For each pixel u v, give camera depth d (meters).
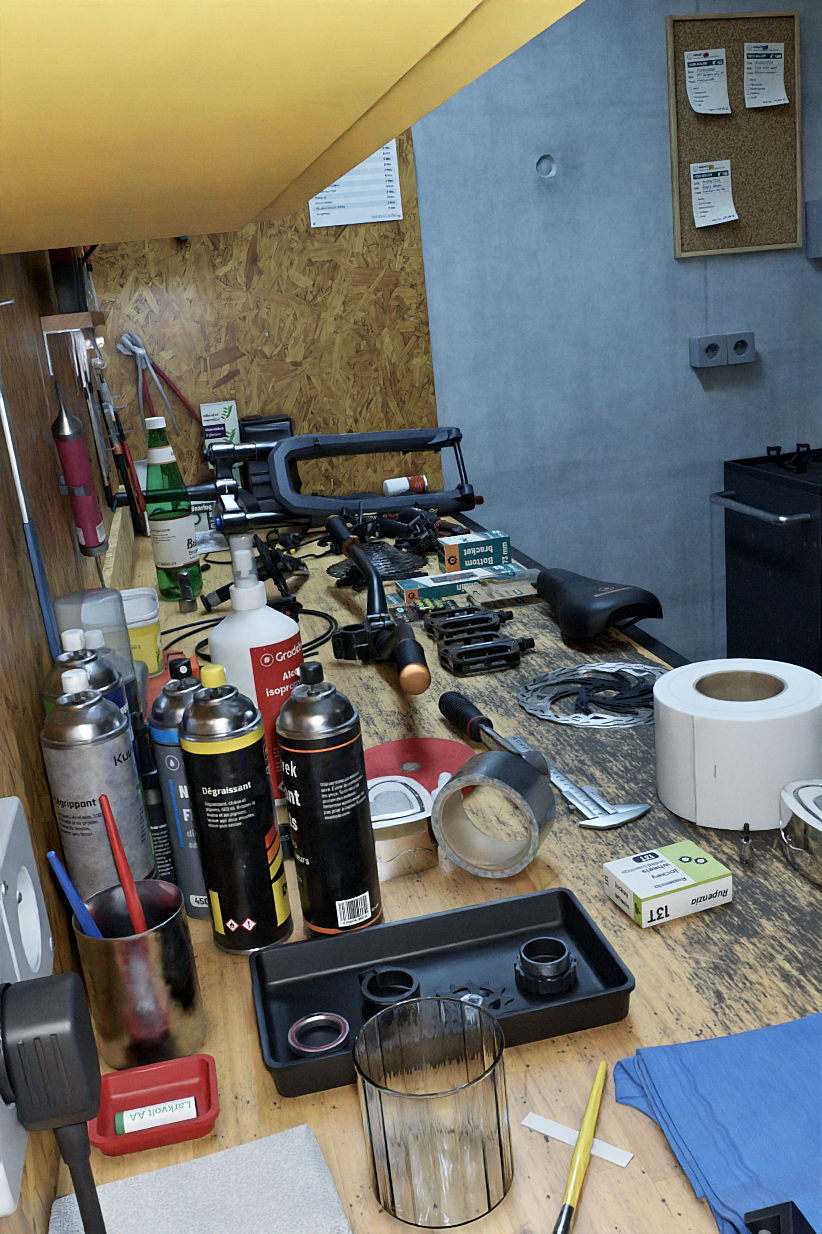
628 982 0.720
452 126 2.484
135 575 2.129
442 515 2.391
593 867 0.922
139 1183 0.614
